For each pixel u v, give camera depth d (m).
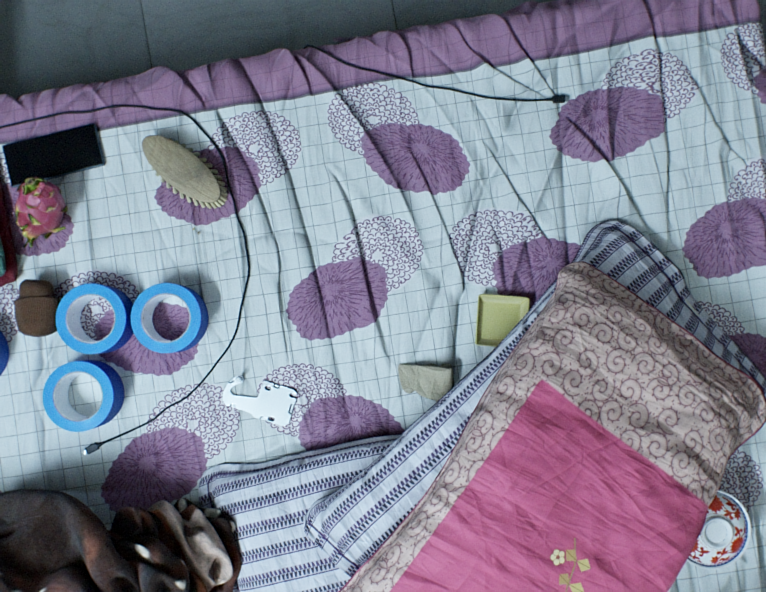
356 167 1.213
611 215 1.208
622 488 0.956
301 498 1.121
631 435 0.977
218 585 1.163
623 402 0.989
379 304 1.205
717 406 1.015
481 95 1.212
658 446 0.979
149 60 1.722
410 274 1.204
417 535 0.925
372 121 1.216
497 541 0.915
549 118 1.216
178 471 1.193
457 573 0.913
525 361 0.967
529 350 0.975
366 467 1.115
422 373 1.175
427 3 1.728
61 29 1.724
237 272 1.205
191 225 1.208
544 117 1.216
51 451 1.194
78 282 1.204
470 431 0.949
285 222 1.207
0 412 1.196
